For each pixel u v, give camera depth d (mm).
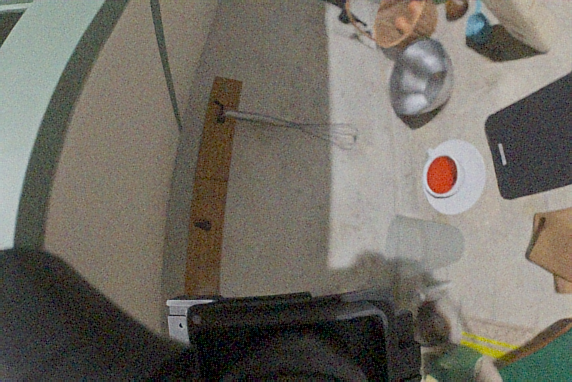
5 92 58
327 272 437
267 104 475
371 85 599
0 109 57
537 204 256
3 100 58
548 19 184
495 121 328
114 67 114
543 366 155
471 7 366
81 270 101
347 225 475
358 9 688
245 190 420
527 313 232
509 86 308
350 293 102
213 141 402
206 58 452
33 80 65
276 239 419
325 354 60
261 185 433
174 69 259
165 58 212
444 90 392
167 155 311
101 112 112
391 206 527
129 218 183
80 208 101
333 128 518
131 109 157
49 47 69
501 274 296
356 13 676
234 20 500
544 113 238
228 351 93
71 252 91
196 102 424
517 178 284
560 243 185
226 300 116
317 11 608
